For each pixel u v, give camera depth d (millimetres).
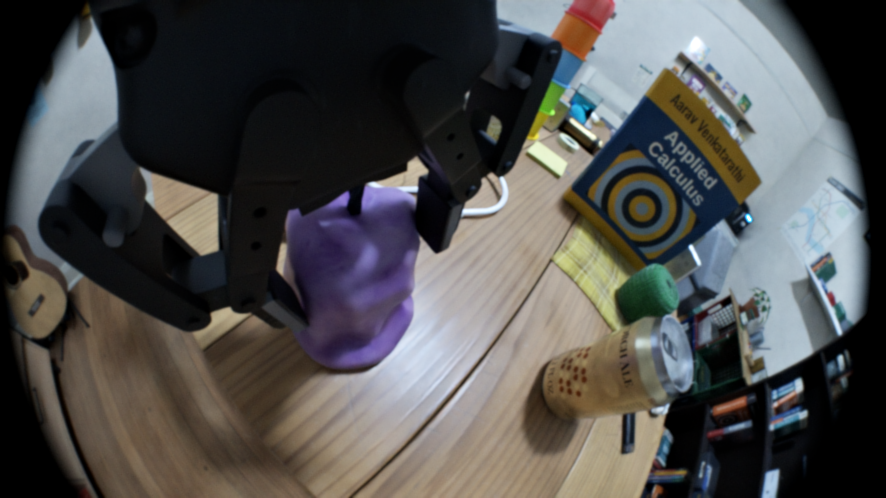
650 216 299
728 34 591
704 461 434
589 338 250
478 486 142
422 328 203
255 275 58
